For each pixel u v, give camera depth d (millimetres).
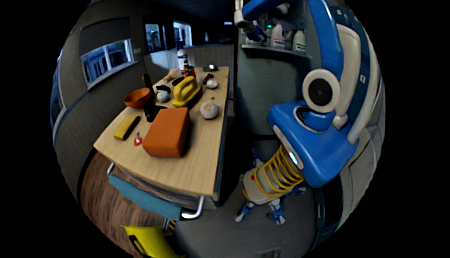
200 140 249
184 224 570
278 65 777
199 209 188
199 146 235
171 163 198
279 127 289
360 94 283
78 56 453
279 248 250
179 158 209
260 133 1262
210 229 548
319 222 268
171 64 2244
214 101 389
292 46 657
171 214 165
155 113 337
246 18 335
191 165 197
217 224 589
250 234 480
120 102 1682
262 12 282
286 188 468
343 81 186
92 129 996
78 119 685
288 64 753
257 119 1139
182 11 3363
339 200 288
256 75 862
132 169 174
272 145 1239
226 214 665
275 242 339
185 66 426
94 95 1034
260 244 366
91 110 985
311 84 205
